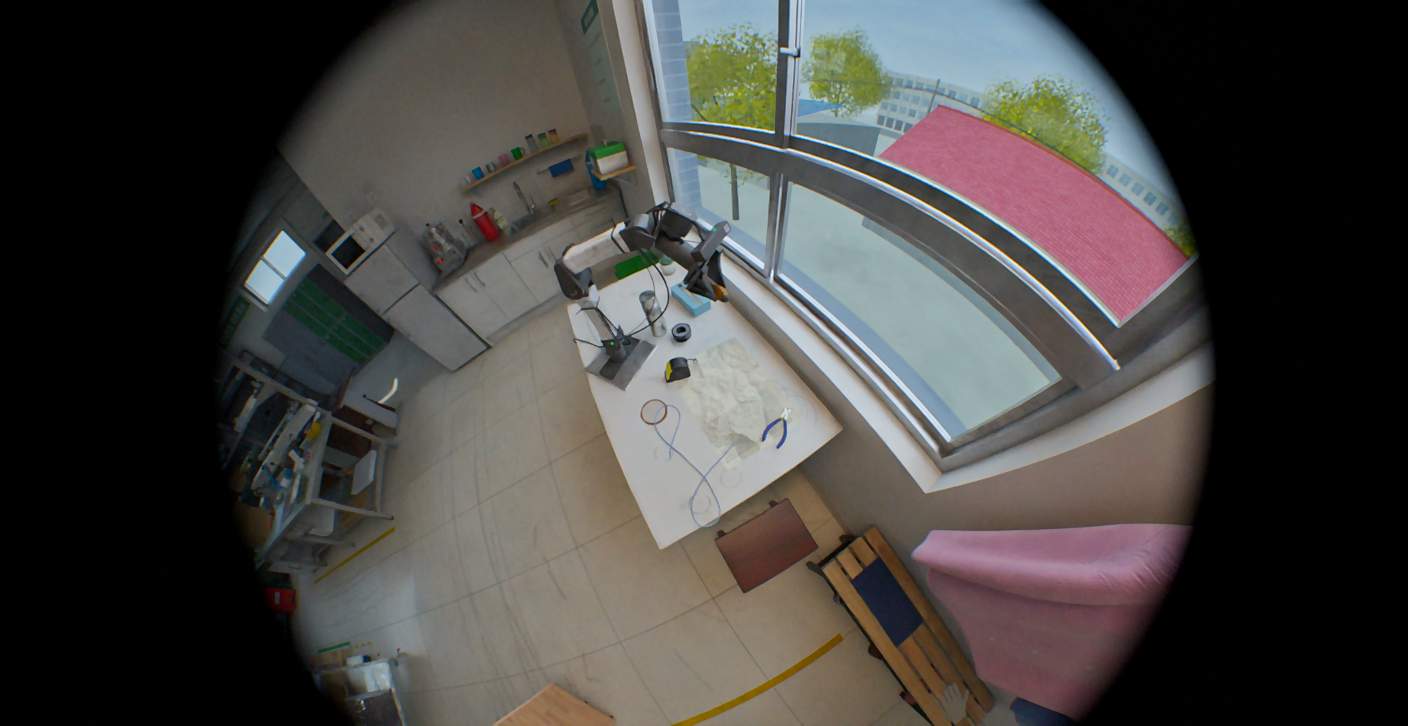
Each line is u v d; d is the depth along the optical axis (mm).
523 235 1595
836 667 823
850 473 887
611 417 845
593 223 1898
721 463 744
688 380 897
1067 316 196
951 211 308
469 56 633
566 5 564
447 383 1973
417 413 1813
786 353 915
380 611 792
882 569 757
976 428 447
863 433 710
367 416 1381
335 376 2055
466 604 989
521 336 2171
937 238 340
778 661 883
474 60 677
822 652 879
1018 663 181
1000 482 325
